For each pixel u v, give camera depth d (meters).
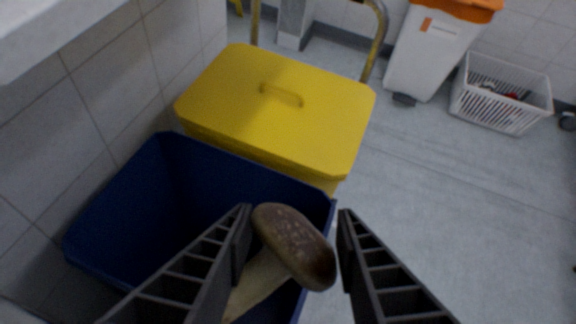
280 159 0.683
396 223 1.493
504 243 1.496
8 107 0.482
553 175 1.774
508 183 1.705
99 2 0.165
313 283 0.109
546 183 1.735
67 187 0.652
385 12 0.730
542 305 1.347
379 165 1.677
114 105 0.693
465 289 1.350
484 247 1.473
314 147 0.694
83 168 0.675
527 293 1.370
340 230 0.121
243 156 0.738
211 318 0.083
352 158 0.690
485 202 1.618
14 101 0.487
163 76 0.822
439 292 1.331
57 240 0.680
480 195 1.639
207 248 0.102
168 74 0.839
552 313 1.333
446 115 1.956
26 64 0.142
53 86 0.540
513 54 1.911
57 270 0.714
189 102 0.728
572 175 1.790
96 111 0.651
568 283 1.417
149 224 0.791
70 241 0.549
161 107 0.865
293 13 1.967
